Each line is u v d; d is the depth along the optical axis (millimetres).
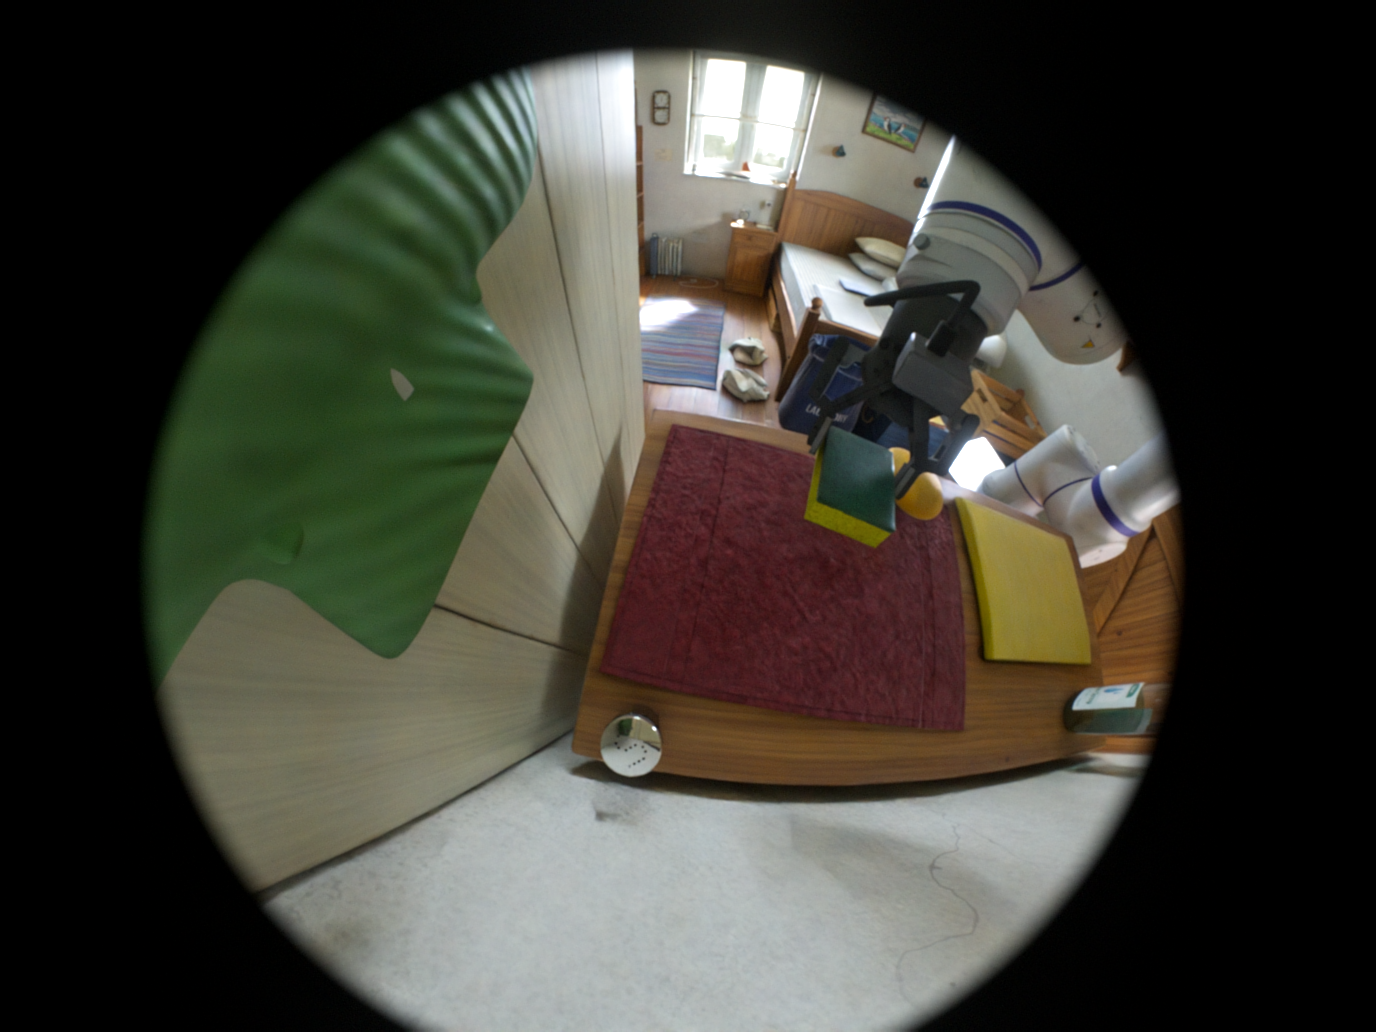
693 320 1972
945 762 237
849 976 51
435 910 61
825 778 241
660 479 344
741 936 79
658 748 184
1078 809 110
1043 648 268
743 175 1403
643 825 176
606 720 261
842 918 84
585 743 253
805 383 1236
